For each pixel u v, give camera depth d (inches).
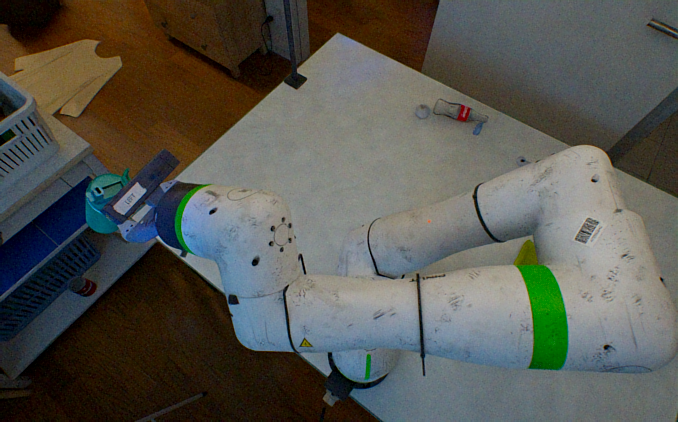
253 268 17.31
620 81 46.84
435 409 32.68
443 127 47.82
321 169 44.60
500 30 53.64
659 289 15.67
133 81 91.60
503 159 45.49
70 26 101.23
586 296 15.76
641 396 33.28
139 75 92.59
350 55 54.08
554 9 46.87
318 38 99.65
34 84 90.34
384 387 33.47
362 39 99.59
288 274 18.40
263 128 47.52
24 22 98.62
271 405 58.46
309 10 105.27
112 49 97.01
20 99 40.82
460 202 23.89
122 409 58.05
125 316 64.78
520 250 39.85
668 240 40.53
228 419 57.51
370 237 28.51
